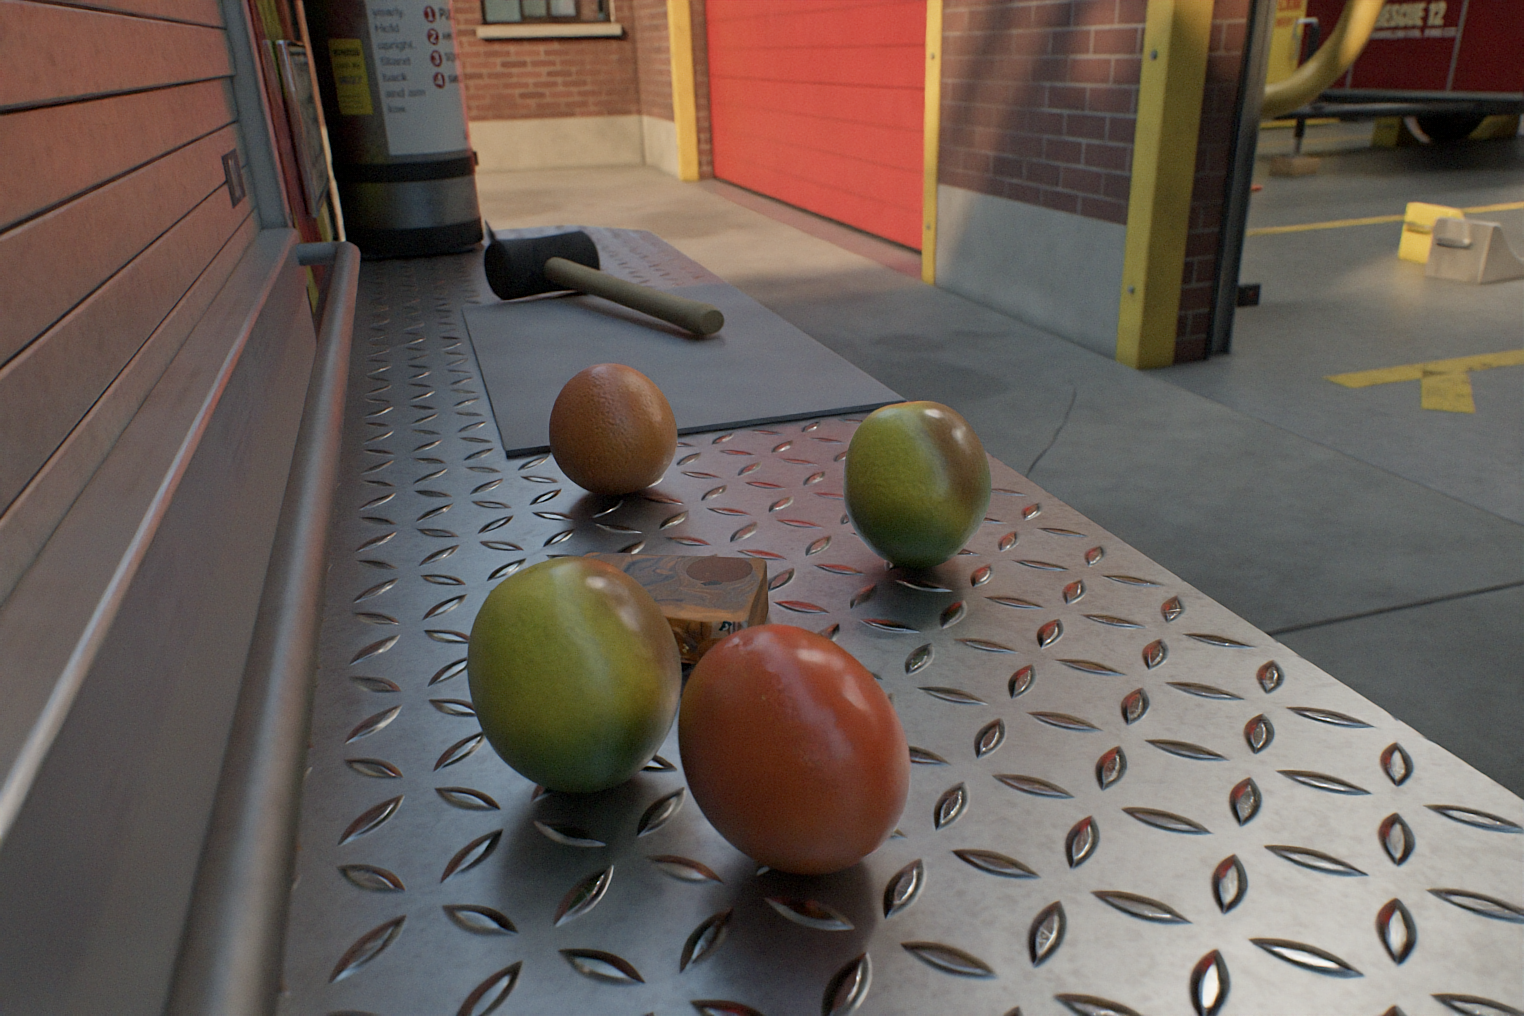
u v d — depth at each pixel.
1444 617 1.656
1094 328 3.083
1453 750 1.356
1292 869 0.361
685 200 6.399
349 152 1.432
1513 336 3.101
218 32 0.852
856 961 0.329
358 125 1.413
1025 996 0.316
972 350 3.144
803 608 0.534
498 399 0.855
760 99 6.244
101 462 0.413
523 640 0.368
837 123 5.213
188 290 0.623
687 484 0.690
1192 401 2.649
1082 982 0.320
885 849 0.374
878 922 0.343
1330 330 3.231
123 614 0.310
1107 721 0.439
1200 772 0.408
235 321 0.622
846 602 0.539
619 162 8.332
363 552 0.610
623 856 0.374
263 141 0.949
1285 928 0.337
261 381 0.620
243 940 0.199
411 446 0.773
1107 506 2.076
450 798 0.406
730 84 6.748
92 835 0.262
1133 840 0.375
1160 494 2.123
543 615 0.370
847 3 4.908
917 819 0.387
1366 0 3.239
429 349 1.025
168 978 0.321
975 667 0.480
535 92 7.990
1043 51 3.133
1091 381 2.827
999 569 0.567
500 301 1.214
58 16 0.431
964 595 0.542
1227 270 2.982
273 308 0.719
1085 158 3.012
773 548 0.599
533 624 0.369
